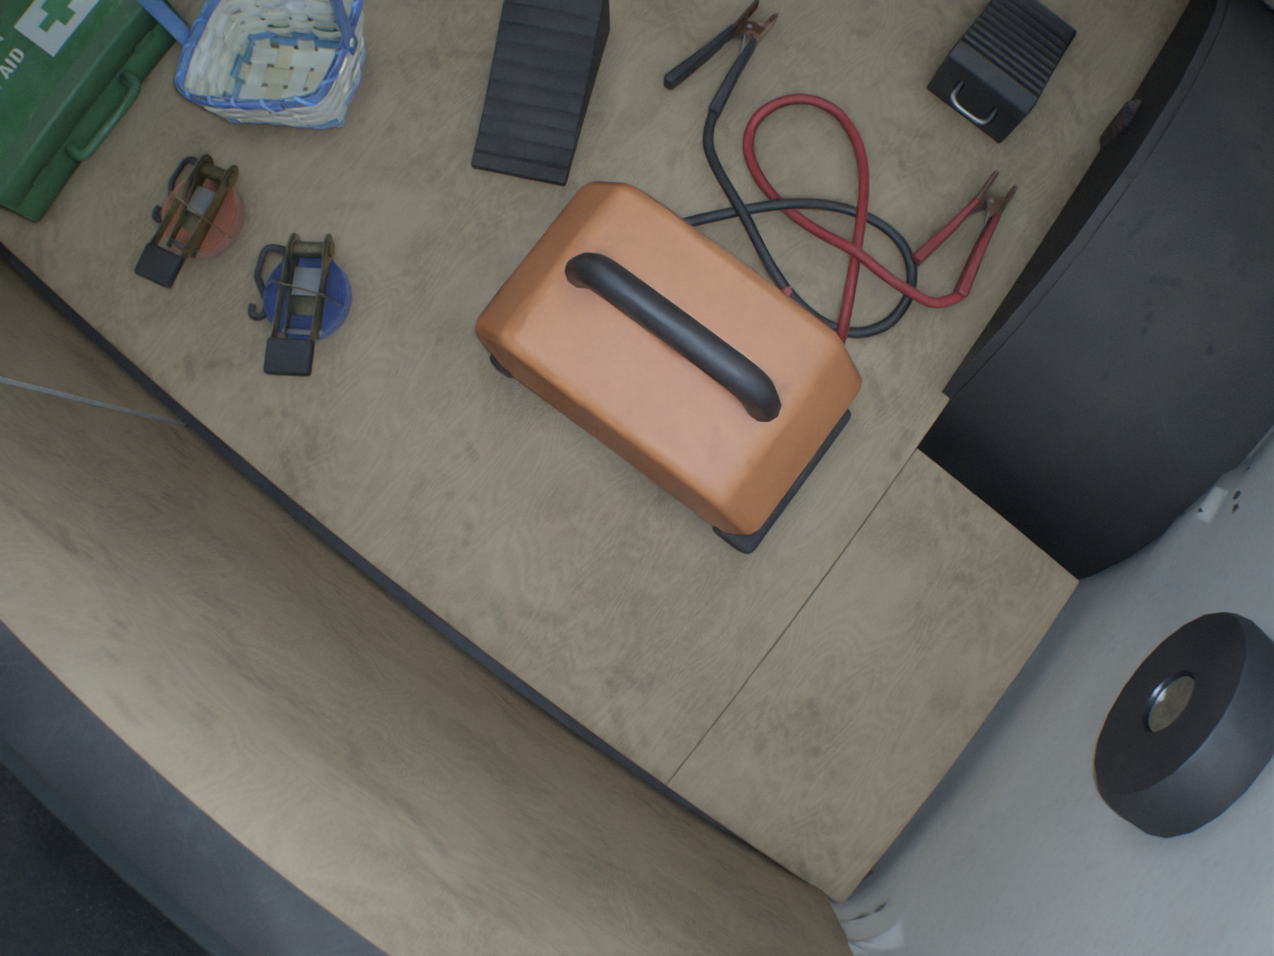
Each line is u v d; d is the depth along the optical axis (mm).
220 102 909
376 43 1034
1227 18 857
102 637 452
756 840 1004
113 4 935
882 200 1027
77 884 1546
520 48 970
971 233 1026
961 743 1008
